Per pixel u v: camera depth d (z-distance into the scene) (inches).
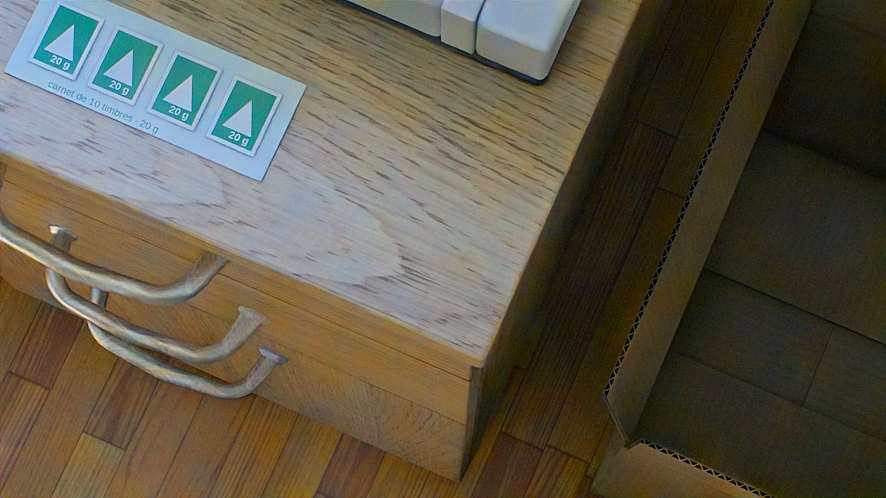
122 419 63.39
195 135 34.35
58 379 63.67
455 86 34.61
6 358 63.82
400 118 34.47
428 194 34.17
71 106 34.50
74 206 41.73
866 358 63.74
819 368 63.65
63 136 34.38
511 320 46.79
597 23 34.87
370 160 34.30
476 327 33.65
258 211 34.09
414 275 33.85
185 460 63.10
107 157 34.30
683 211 47.55
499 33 32.61
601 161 62.86
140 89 34.49
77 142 34.36
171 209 34.10
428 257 33.92
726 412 63.15
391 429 55.66
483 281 33.83
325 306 40.15
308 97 34.55
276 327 46.06
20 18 34.86
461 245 33.97
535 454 63.18
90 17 34.78
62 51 34.64
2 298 64.26
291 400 59.57
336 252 33.94
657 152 65.42
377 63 34.70
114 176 34.23
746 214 64.62
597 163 59.93
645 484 56.04
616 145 65.47
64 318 64.11
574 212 58.14
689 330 63.94
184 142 34.32
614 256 64.63
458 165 34.29
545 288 61.21
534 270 47.69
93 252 47.21
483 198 34.16
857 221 64.58
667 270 47.89
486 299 33.76
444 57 34.72
